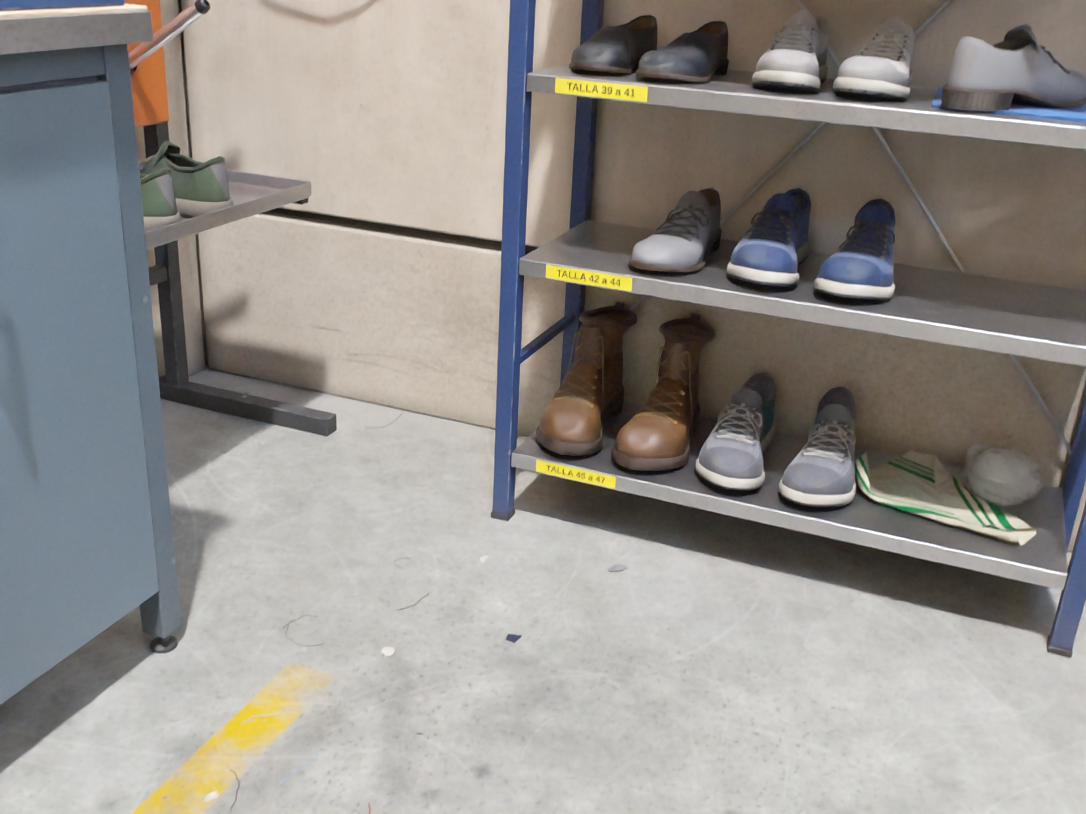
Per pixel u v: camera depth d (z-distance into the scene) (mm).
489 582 1858
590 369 2074
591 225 2105
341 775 1417
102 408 1402
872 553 2013
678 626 1766
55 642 1403
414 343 2430
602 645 1708
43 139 1235
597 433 2002
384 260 2386
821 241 2023
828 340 2081
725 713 1571
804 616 1810
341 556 1911
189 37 2377
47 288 1281
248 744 1462
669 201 2104
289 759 1440
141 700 1533
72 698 1530
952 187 1908
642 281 1794
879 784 1452
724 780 1444
